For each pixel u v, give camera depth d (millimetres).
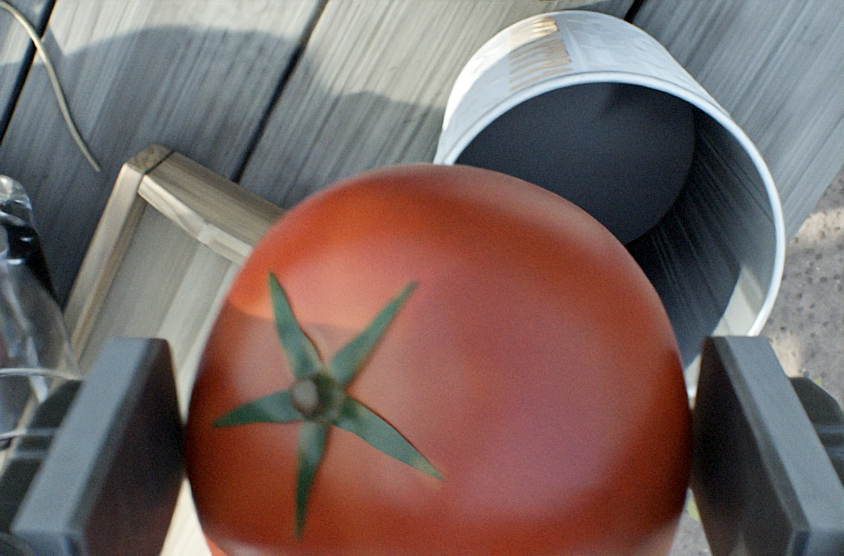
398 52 425
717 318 328
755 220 318
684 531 1426
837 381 1322
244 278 121
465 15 417
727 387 111
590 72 274
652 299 114
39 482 95
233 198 435
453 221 110
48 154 455
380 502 103
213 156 449
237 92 438
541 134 429
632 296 110
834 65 411
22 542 86
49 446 107
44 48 435
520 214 113
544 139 430
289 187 451
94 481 95
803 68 413
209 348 122
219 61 433
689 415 116
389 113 435
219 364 118
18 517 90
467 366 103
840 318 1289
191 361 478
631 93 419
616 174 433
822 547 89
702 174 405
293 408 111
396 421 104
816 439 99
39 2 429
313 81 433
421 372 104
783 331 1302
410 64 427
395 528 102
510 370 102
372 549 104
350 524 105
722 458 112
